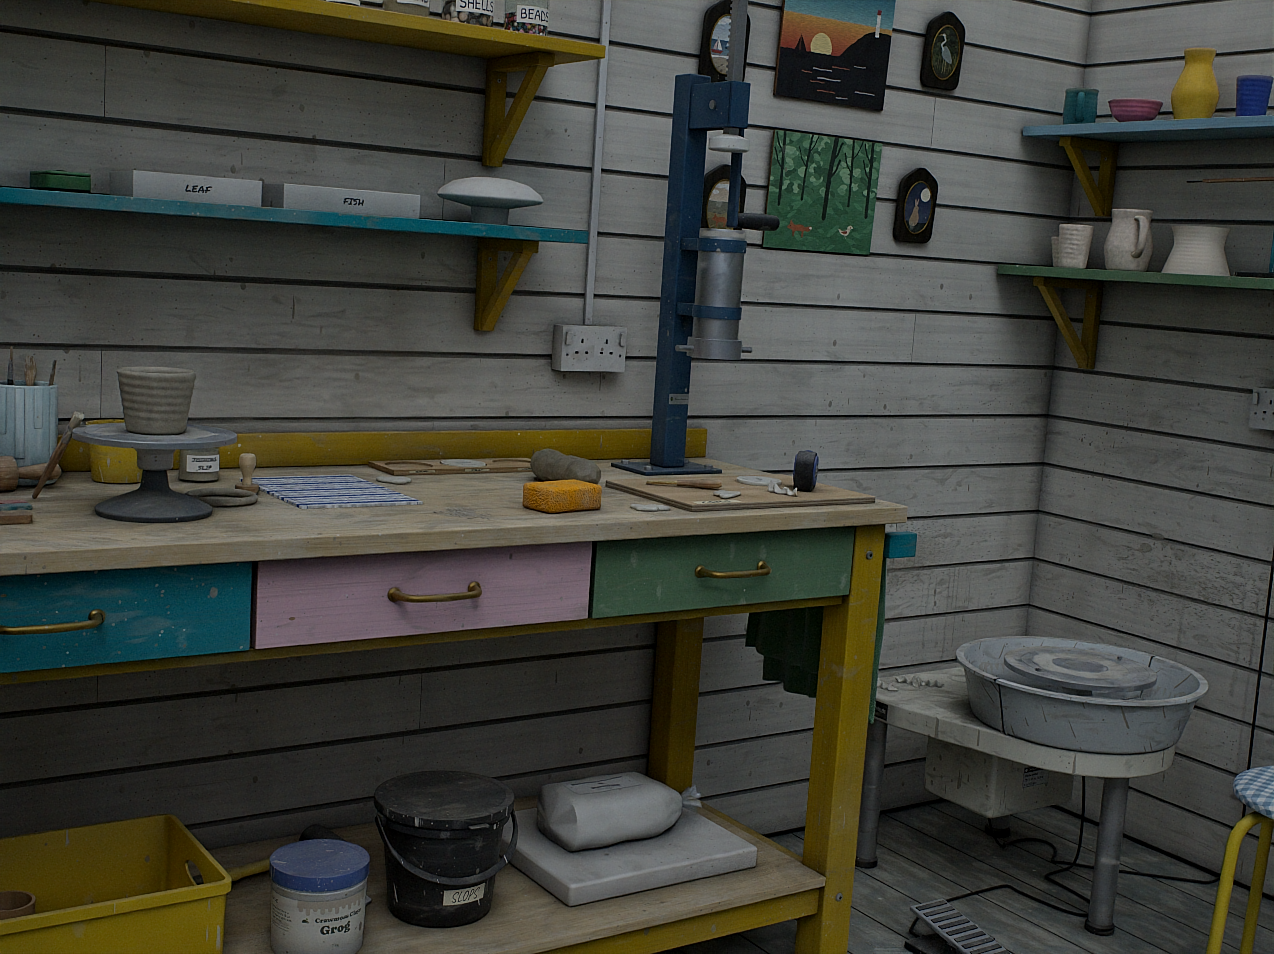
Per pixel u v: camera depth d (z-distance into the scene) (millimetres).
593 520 2306
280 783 2749
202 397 2557
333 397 2688
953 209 3455
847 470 3405
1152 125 3230
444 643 2893
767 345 3215
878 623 2823
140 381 2058
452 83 2720
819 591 2611
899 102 3313
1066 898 3207
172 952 2168
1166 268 3214
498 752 3000
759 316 3191
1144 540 3517
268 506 2245
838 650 2685
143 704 2584
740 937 2919
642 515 2380
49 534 1942
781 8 3100
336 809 2820
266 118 2542
